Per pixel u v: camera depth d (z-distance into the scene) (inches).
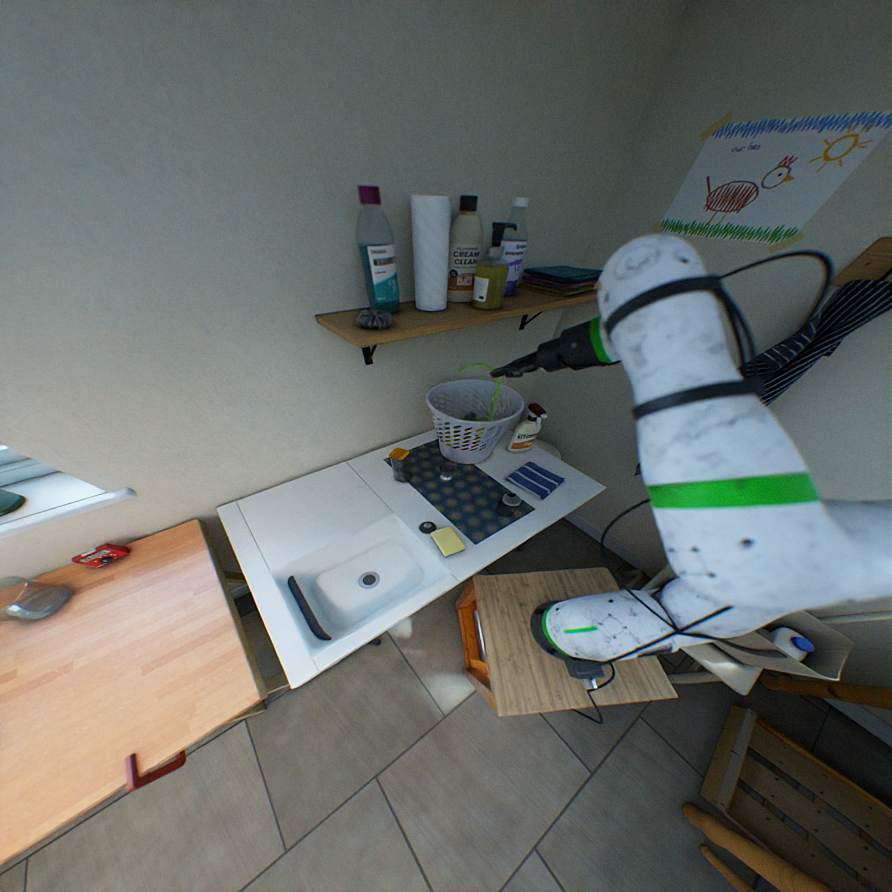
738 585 9.90
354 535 32.54
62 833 35.60
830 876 34.65
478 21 17.26
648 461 12.55
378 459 41.25
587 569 32.60
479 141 21.77
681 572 11.51
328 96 16.41
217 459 30.68
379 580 32.76
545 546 66.22
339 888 33.30
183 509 33.34
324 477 38.44
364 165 19.39
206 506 34.85
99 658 23.91
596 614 20.95
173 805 37.39
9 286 15.56
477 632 47.01
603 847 35.89
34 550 27.54
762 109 22.29
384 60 16.50
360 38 15.51
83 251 15.97
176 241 17.51
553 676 25.29
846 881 34.42
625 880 34.20
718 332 11.74
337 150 18.20
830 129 20.79
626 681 25.17
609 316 14.01
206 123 14.98
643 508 52.81
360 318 22.22
